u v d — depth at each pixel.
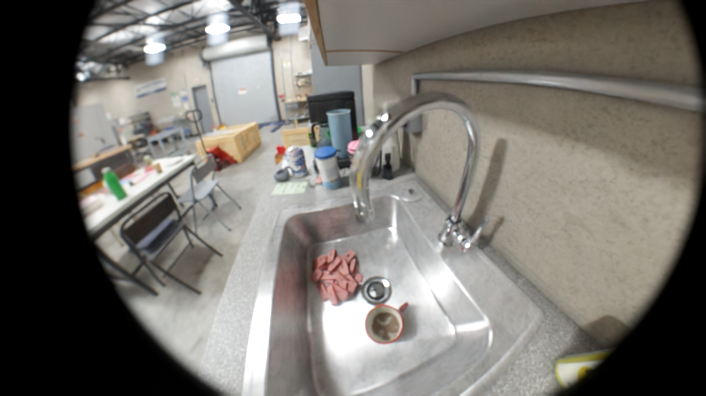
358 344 0.139
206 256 0.526
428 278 0.284
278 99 4.883
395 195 0.469
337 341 0.140
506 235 0.220
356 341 0.145
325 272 0.303
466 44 0.281
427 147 0.497
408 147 0.635
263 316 0.100
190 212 0.827
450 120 0.376
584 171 0.106
